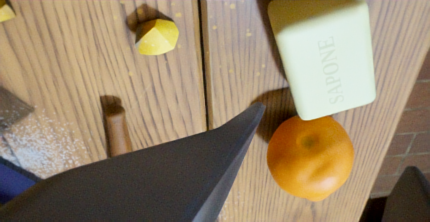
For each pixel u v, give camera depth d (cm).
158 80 31.0
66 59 29.0
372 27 29.0
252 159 38.5
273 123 35.3
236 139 8.7
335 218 47.3
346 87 27.4
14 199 5.2
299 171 30.5
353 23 23.8
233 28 28.2
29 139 34.4
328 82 26.9
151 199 5.9
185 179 6.7
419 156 184.7
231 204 43.7
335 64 25.9
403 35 29.7
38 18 26.6
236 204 43.8
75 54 28.8
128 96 31.9
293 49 24.8
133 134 34.9
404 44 30.3
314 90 27.3
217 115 34.1
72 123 33.5
